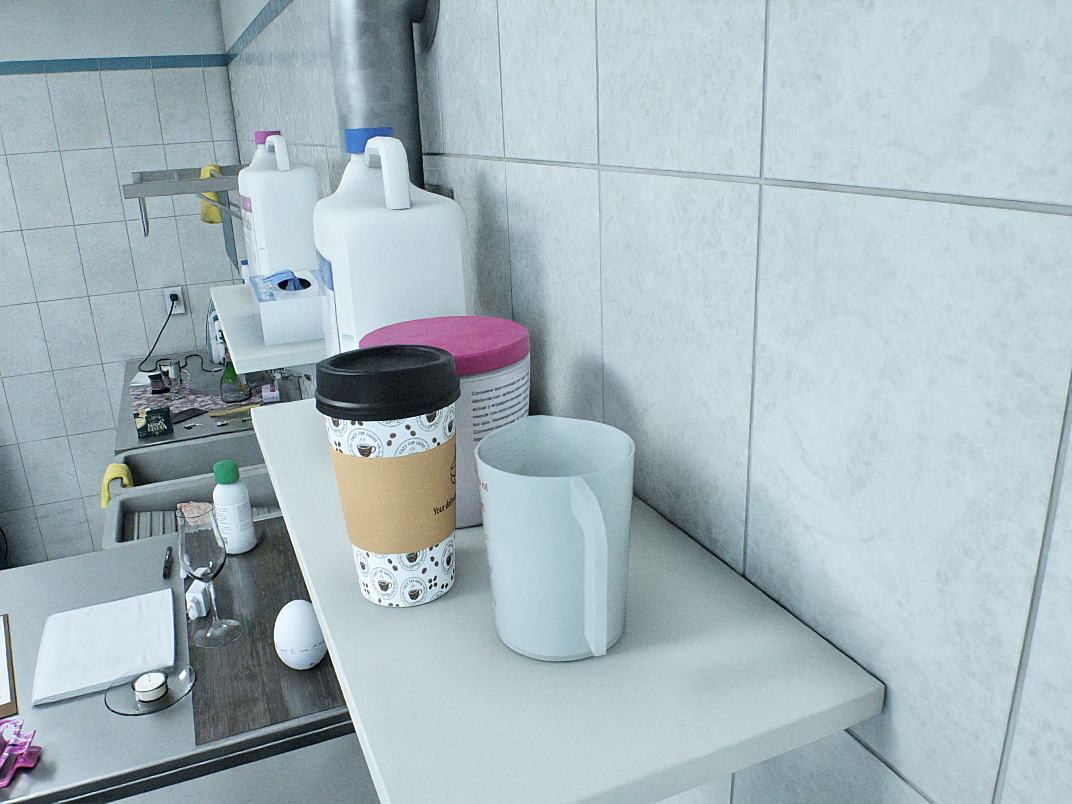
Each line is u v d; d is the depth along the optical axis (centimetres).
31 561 377.8
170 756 110.7
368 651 49.0
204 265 371.8
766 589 53.5
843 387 44.1
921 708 42.4
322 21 153.4
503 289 88.7
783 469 49.9
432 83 99.6
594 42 62.4
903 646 43.0
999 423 35.5
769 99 45.7
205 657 131.6
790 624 49.9
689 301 56.4
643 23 55.9
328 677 125.8
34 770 108.6
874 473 43.0
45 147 335.0
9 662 131.2
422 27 98.4
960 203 35.7
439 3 92.7
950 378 37.6
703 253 54.0
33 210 339.6
